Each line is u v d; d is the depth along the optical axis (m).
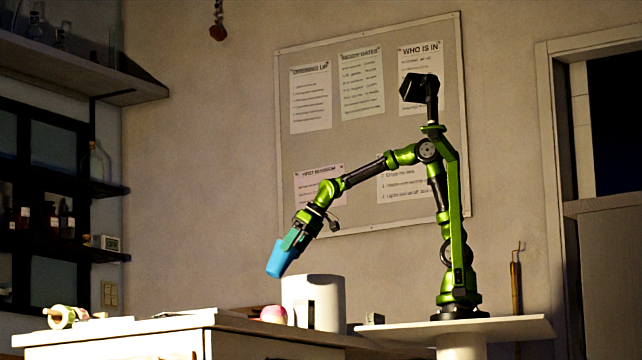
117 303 6.954
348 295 6.409
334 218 6.485
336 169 6.517
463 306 4.350
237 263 6.718
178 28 7.097
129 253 7.031
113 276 6.966
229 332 4.044
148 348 4.048
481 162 6.194
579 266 6.048
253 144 6.776
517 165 6.110
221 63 6.937
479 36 6.290
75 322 4.266
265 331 4.135
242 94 6.850
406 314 6.256
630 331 3.102
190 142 6.955
